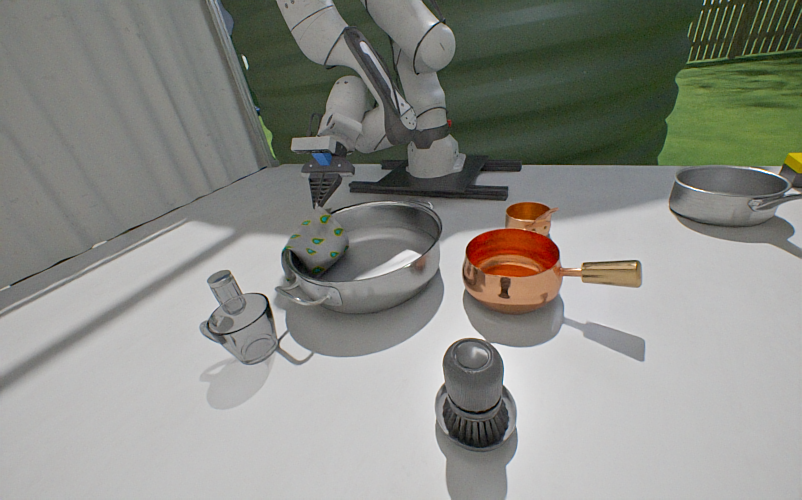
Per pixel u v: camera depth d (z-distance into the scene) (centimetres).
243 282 70.1
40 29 86.2
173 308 65.8
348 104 71.1
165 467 38.2
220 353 52.8
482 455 34.1
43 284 84.0
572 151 168.3
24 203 87.7
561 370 41.0
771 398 34.5
